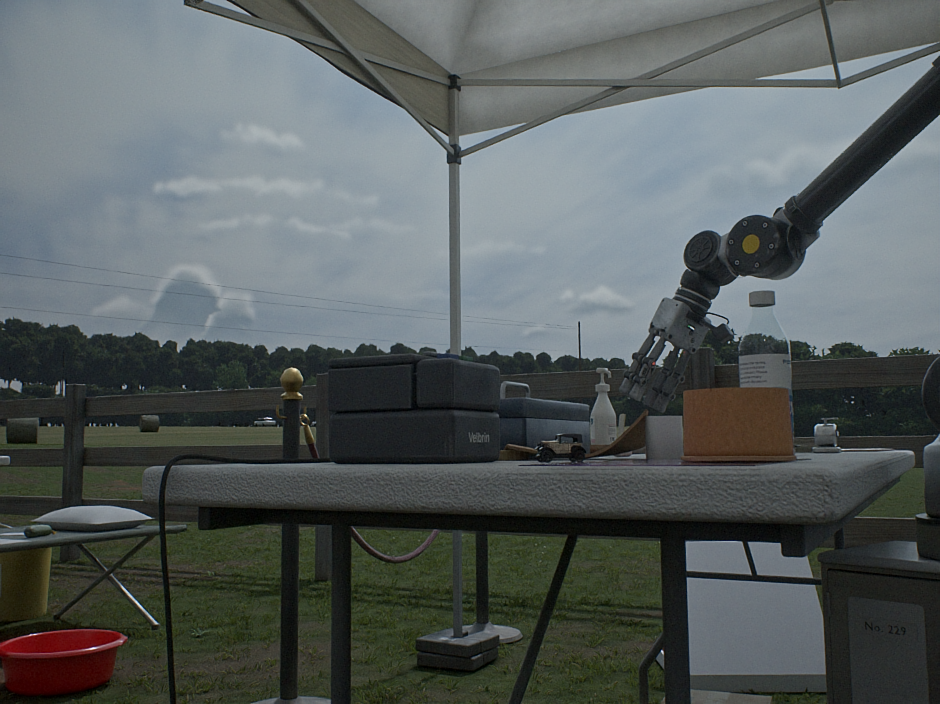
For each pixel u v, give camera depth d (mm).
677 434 1177
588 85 3090
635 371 1506
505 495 816
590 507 778
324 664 3158
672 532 890
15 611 4032
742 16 2900
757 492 713
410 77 3106
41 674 2759
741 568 2977
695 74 2960
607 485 772
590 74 3138
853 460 977
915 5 2659
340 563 1076
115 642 2904
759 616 2869
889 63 2651
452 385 1006
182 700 2673
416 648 3122
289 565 2539
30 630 3810
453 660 3044
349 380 1068
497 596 4565
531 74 3245
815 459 1067
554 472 799
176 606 4363
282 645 2522
